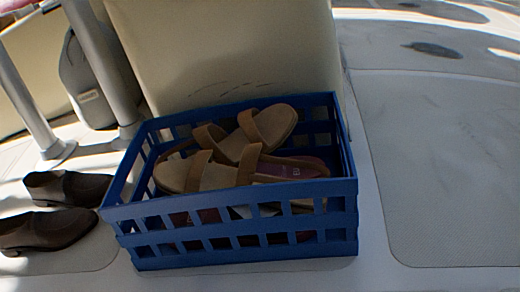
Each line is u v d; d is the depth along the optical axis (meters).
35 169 1.023
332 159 0.681
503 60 0.839
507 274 0.461
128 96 0.835
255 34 0.510
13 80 0.774
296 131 0.649
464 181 0.580
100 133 1.021
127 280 0.644
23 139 1.241
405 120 0.718
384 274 0.524
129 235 0.568
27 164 1.070
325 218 0.496
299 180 0.454
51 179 0.867
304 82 0.574
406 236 0.548
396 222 0.568
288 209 0.493
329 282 0.541
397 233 0.556
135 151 0.631
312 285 0.545
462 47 0.922
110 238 0.719
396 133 0.697
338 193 0.457
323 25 0.481
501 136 0.626
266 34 0.507
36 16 0.860
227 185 0.546
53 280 0.700
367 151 0.684
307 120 0.627
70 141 1.034
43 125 0.918
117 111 0.853
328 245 0.540
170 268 0.628
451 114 0.701
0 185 1.056
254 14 0.478
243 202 0.490
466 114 0.692
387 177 0.629
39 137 0.933
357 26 1.140
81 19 0.631
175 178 0.542
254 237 0.577
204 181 0.549
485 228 0.515
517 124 0.639
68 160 0.979
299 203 0.528
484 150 0.613
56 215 0.740
